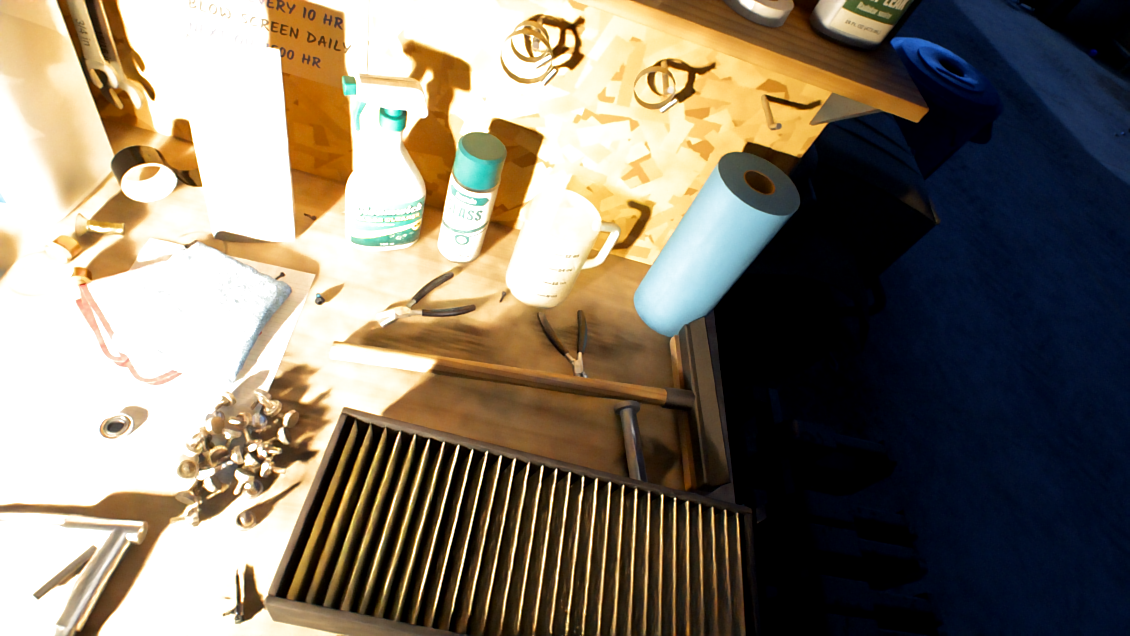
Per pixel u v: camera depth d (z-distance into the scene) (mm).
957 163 3803
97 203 761
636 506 681
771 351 1947
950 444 2250
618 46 707
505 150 760
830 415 2152
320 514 554
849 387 2269
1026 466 2305
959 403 2407
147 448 609
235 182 724
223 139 679
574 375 821
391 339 772
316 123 826
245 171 716
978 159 3946
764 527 1258
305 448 658
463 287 859
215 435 636
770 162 782
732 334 1960
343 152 863
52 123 661
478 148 743
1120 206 4240
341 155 868
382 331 775
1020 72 5461
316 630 561
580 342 851
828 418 2141
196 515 570
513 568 616
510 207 925
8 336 632
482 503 642
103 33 709
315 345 735
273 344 718
